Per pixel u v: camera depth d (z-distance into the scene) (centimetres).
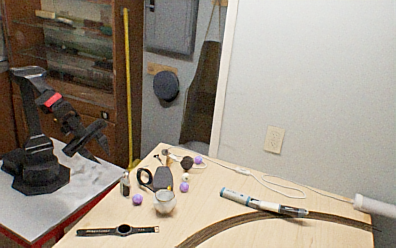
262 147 143.1
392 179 129.1
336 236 118.1
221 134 147.8
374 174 130.8
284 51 124.9
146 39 244.7
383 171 129.1
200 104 259.7
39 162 133.3
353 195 137.1
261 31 125.1
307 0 116.0
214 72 245.3
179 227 113.7
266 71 130.1
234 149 148.4
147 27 240.8
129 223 113.1
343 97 123.9
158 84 253.0
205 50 237.3
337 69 121.0
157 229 111.7
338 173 135.7
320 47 120.2
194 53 246.0
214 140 149.4
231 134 146.0
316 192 138.9
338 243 115.2
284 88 130.2
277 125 136.9
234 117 142.4
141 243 106.2
